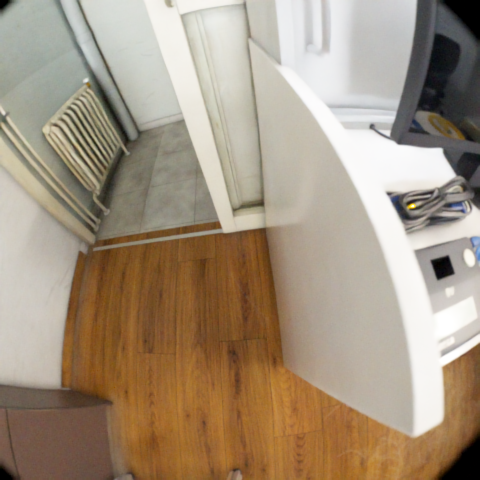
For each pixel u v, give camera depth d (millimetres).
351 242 126
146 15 919
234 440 619
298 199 264
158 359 836
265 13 193
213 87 530
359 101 274
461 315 105
